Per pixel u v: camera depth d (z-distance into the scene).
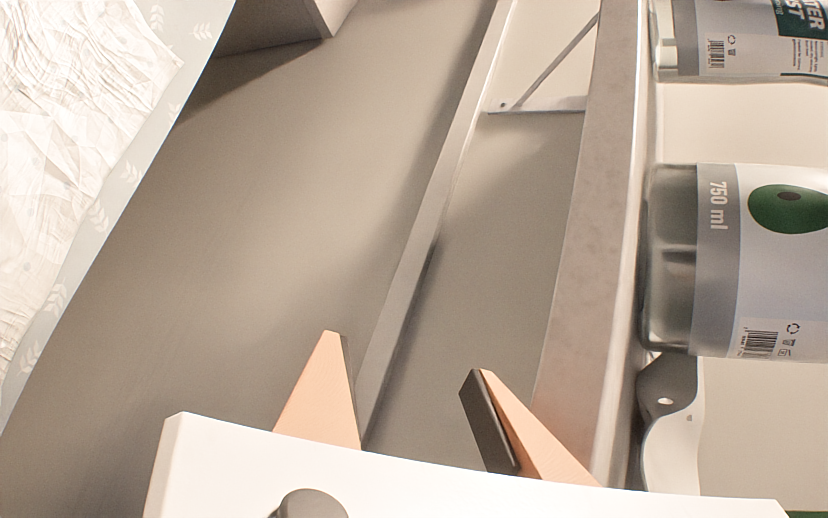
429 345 0.446
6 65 0.337
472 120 0.568
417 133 0.602
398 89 0.662
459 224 0.509
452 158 0.544
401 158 0.586
